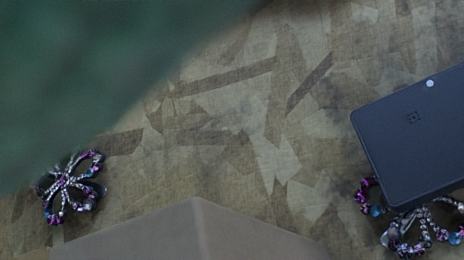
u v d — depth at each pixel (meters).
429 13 0.358
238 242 0.247
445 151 0.300
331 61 0.381
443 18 0.352
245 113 0.400
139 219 0.241
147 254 0.234
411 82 0.351
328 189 0.356
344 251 0.340
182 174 0.410
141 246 0.236
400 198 0.300
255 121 0.395
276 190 0.373
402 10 0.367
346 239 0.342
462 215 0.314
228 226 0.244
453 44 0.345
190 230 0.228
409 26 0.362
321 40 0.389
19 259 0.266
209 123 0.412
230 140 0.400
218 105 0.413
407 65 0.355
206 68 0.427
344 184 0.352
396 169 0.306
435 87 0.314
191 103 0.425
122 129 0.449
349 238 0.341
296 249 0.300
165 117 0.432
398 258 0.324
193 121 0.419
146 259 0.233
